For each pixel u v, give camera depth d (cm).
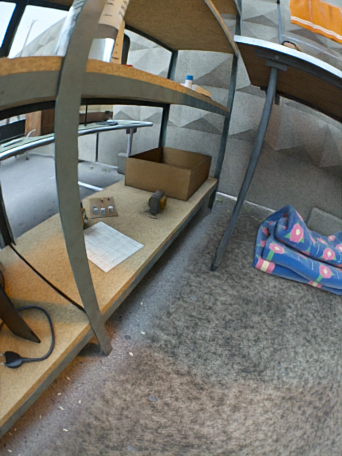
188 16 34.9
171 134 121.4
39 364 19.2
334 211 96.9
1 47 11.8
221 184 123.6
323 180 93.4
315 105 65.5
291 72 39.2
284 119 88.8
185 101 37.3
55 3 12.7
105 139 142.1
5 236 39.3
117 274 41.1
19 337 21.7
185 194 74.0
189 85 58.6
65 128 15.2
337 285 56.2
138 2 24.5
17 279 32.7
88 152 154.3
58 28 93.8
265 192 113.9
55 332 25.9
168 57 93.8
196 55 87.9
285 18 46.0
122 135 135.0
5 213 36.3
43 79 10.0
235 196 123.3
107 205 65.6
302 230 66.8
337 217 96.7
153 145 129.7
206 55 85.8
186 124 113.7
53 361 20.9
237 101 95.2
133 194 75.5
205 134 113.2
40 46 111.6
